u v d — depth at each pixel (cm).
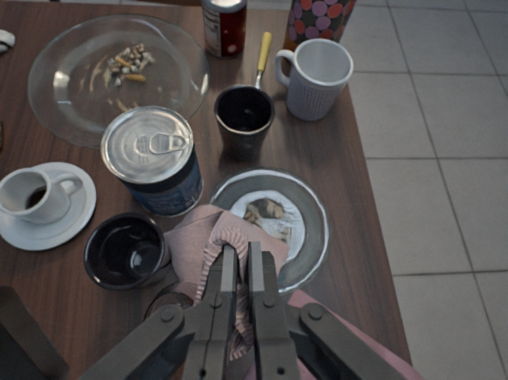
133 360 9.5
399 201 123.5
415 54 158.1
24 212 29.8
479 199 127.0
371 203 39.7
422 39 163.1
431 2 176.4
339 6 36.6
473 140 139.1
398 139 135.7
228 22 41.0
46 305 31.8
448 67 156.4
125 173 26.7
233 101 36.1
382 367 9.5
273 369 8.9
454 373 100.1
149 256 33.8
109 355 9.6
